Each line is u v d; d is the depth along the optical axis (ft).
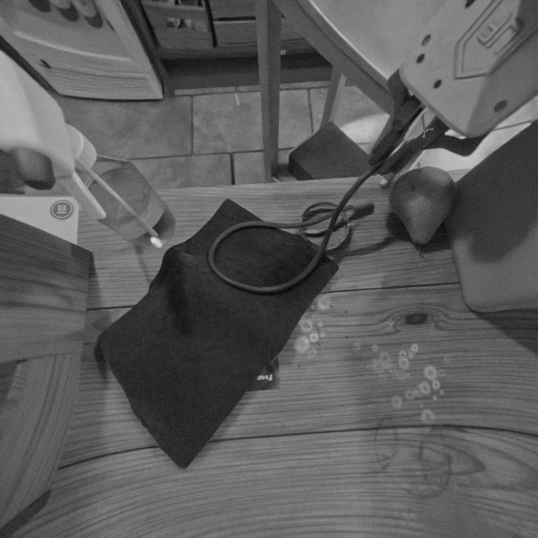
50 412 1.082
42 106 0.726
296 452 1.144
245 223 1.306
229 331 1.143
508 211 1.024
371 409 1.180
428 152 4.572
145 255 1.331
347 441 1.153
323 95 4.821
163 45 4.162
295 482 1.122
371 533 1.096
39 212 1.369
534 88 0.791
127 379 1.103
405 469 1.134
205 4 3.905
